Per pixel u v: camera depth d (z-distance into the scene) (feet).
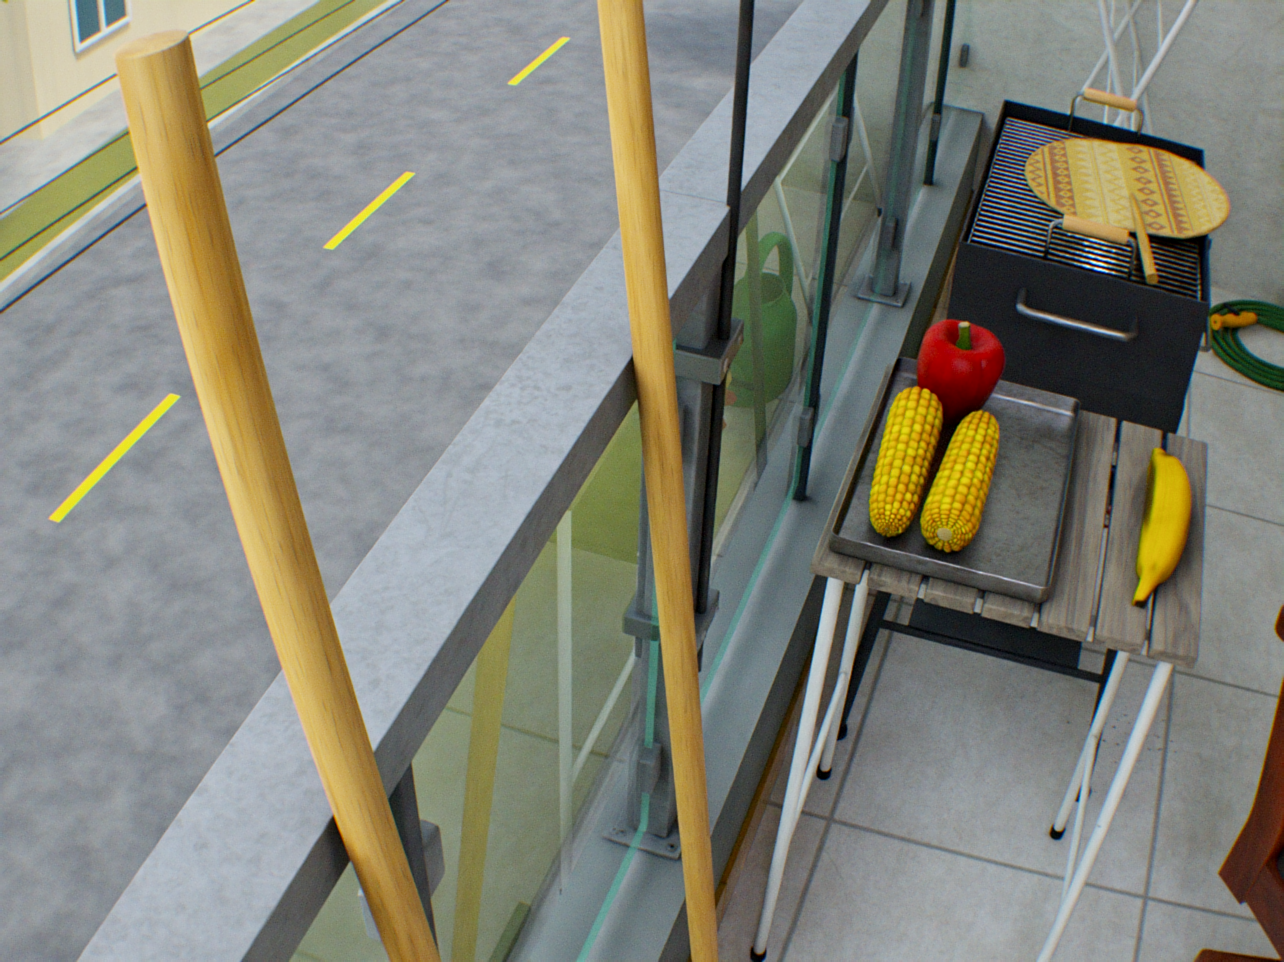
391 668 2.000
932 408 4.151
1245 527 7.210
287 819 1.780
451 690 2.121
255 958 1.640
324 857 1.789
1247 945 5.113
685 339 3.301
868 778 5.855
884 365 6.670
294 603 1.524
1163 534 3.789
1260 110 8.342
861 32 4.255
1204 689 6.265
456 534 2.230
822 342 5.361
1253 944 5.114
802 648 5.728
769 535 5.689
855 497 4.054
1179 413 4.607
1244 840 4.055
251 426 1.388
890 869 5.483
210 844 1.739
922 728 6.078
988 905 5.337
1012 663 6.395
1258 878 4.006
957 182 8.265
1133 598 3.724
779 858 4.735
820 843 5.584
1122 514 4.036
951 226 8.343
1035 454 4.244
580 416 2.482
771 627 5.282
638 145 2.338
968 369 4.143
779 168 3.517
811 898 5.371
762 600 5.394
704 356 3.283
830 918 5.296
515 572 2.283
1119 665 4.900
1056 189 4.969
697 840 3.413
